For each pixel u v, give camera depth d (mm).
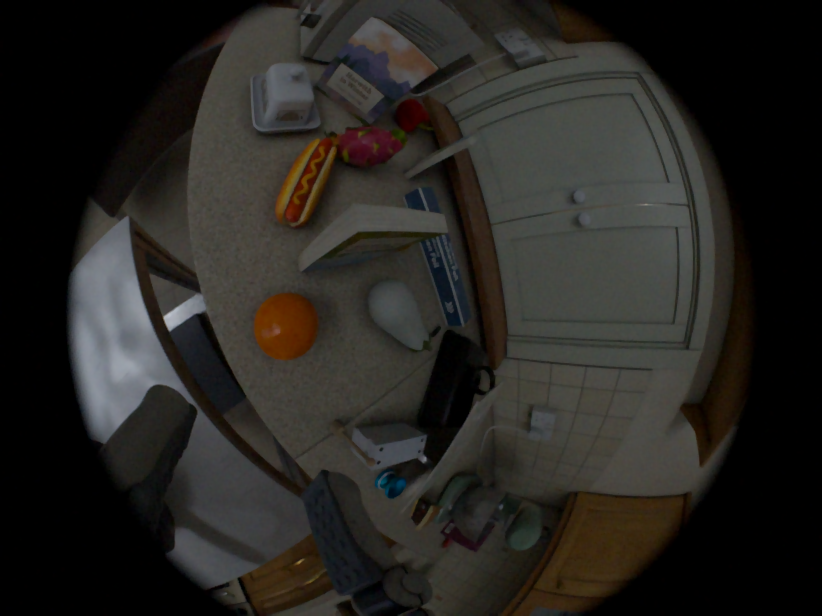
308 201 204
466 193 416
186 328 451
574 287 409
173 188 398
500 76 249
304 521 203
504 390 660
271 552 131
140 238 85
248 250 190
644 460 268
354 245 165
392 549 383
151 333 95
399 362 373
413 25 114
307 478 328
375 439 273
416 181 401
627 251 277
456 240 511
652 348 262
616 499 326
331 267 276
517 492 809
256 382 199
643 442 284
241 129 140
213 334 598
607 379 380
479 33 164
